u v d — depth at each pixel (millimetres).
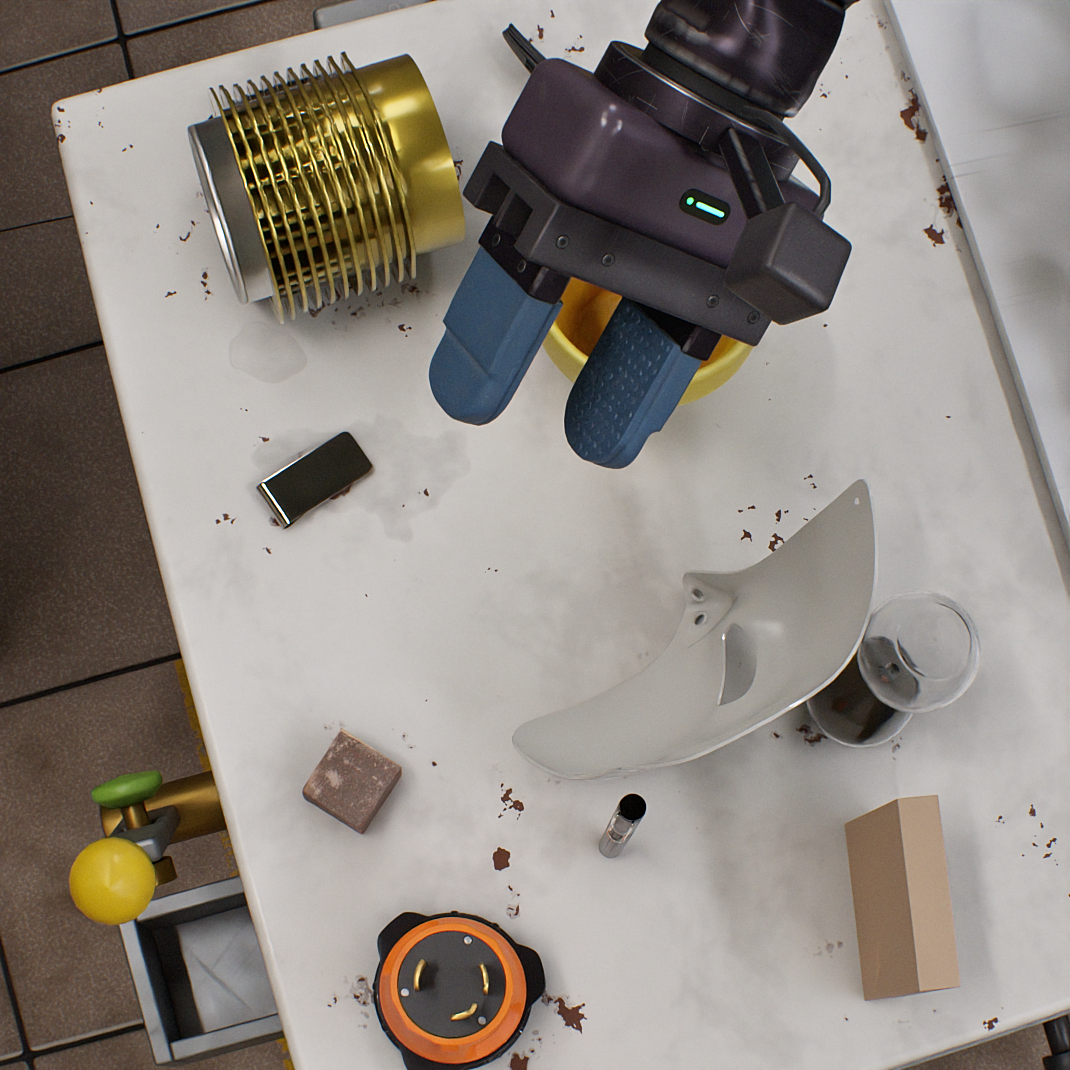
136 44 1928
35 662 1788
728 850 927
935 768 939
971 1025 912
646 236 636
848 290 990
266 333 974
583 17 1019
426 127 895
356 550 952
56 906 1740
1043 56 1013
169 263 981
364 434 965
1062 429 968
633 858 924
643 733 909
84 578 1807
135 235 984
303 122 893
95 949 1733
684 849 926
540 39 1015
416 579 950
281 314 916
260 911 913
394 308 980
